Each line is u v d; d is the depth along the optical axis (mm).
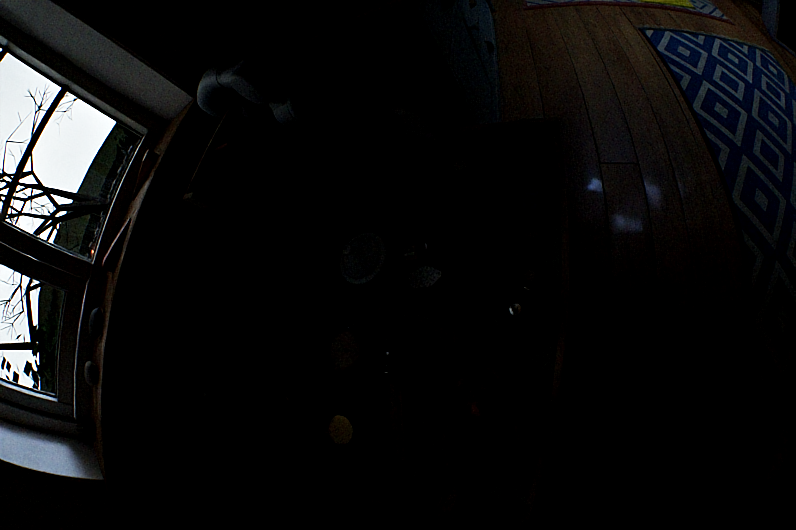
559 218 509
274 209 675
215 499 536
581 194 1017
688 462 503
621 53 1056
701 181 749
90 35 267
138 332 455
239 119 557
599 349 832
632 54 1020
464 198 576
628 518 538
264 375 715
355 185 597
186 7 438
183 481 474
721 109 699
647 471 584
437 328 547
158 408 469
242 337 691
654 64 942
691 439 534
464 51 813
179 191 539
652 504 512
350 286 689
